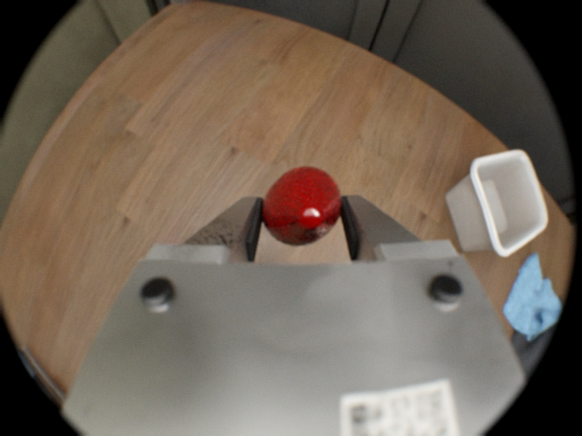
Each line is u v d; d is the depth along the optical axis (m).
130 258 0.344
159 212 0.361
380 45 0.512
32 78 0.699
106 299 0.327
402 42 0.478
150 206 0.363
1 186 0.783
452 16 0.330
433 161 0.394
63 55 0.806
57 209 0.357
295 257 0.352
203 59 0.435
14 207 0.354
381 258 0.059
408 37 0.454
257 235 0.101
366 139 0.397
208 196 0.369
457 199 0.343
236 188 0.372
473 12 0.286
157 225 0.357
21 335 0.290
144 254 0.346
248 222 0.094
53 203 0.360
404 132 0.405
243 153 0.386
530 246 0.362
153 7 0.688
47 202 0.360
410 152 0.395
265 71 0.427
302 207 0.084
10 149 0.766
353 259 0.090
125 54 0.447
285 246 0.355
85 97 0.417
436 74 0.498
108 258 0.342
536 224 0.286
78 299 0.323
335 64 0.437
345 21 0.510
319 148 0.391
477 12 0.279
